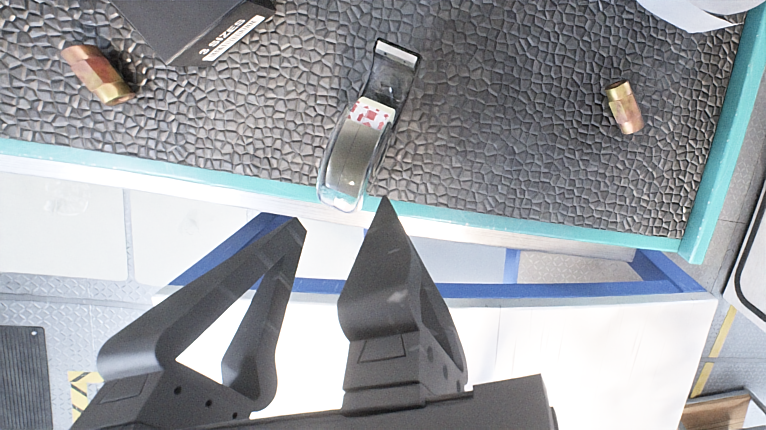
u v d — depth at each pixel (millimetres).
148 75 222
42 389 1287
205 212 1202
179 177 244
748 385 1730
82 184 1128
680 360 328
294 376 285
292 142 245
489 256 1011
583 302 305
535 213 278
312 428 76
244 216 1222
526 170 269
